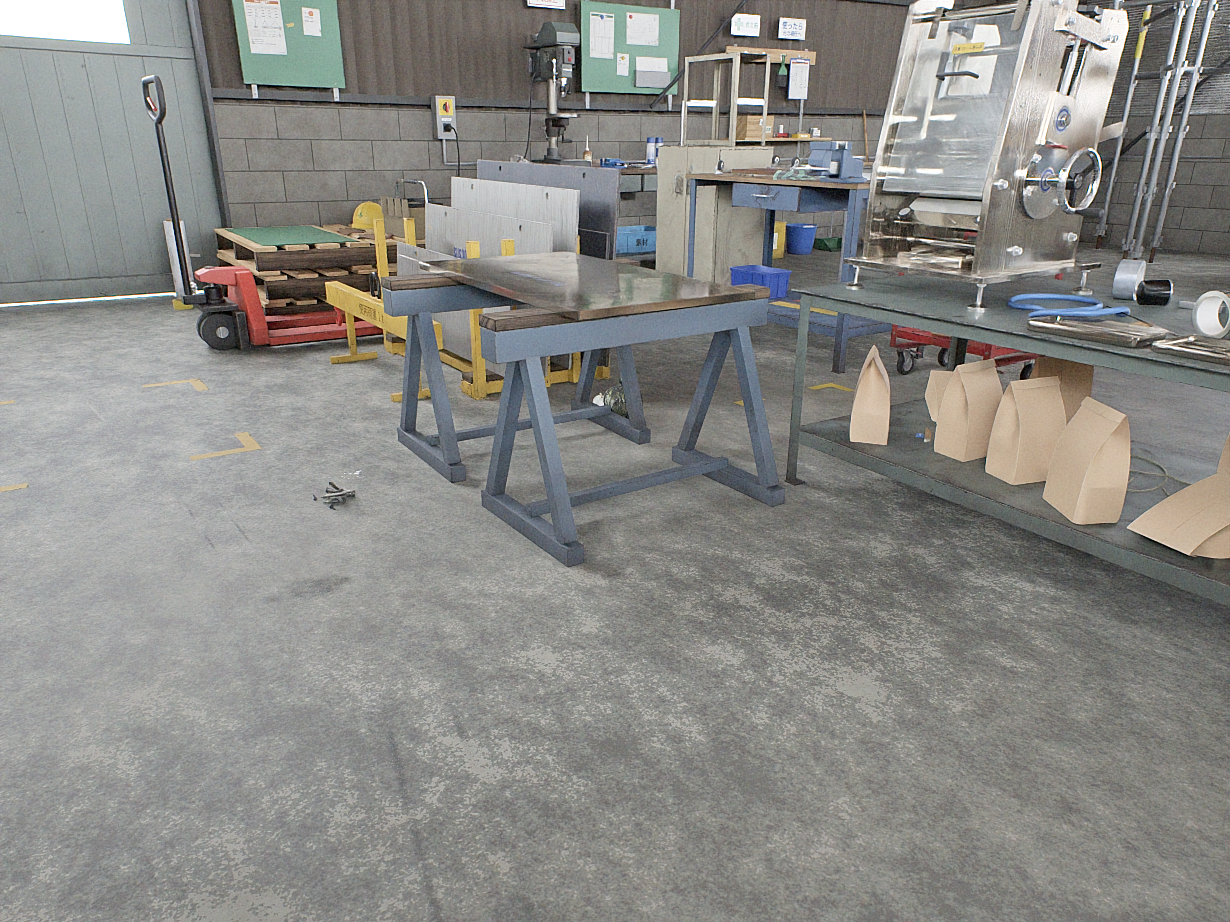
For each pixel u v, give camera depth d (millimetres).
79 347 4596
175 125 5787
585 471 2986
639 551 2416
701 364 4388
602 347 2431
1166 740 1688
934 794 1540
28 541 2456
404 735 1676
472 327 3683
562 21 6889
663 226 5481
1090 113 2416
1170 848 1437
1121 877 1380
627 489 2665
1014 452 2364
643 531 2538
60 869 1382
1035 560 2386
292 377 4092
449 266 2924
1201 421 3550
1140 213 8843
